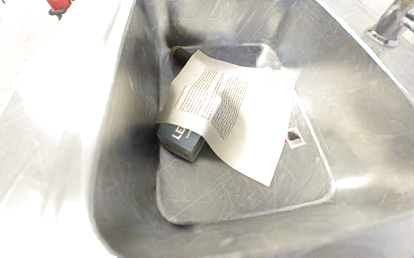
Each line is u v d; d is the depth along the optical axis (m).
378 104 0.207
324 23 0.285
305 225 0.147
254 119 0.349
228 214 0.262
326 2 0.286
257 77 0.407
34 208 0.114
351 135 0.251
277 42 0.442
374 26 0.223
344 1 0.294
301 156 0.311
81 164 0.130
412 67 0.198
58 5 1.762
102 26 0.238
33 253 0.097
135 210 0.186
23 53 1.638
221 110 0.298
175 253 0.118
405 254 0.095
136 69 0.257
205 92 0.309
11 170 0.128
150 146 0.283
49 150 0.138
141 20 0.307
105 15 0.255
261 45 0.479
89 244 0.102
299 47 0.360
